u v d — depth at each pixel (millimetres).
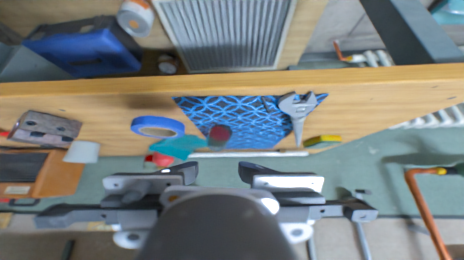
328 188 701
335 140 437
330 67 970
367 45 963
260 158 773
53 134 293
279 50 724
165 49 802
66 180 599
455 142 745
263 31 662
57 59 684
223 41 711
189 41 704
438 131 770
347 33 883
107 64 717
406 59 284
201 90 222
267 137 462
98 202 739
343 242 620
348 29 860
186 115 303
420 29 272
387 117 320
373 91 225
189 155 637
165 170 125
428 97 242
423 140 758
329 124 360
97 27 599
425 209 577
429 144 749
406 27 283
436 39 260
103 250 661
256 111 286
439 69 207
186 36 673
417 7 294
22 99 244
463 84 209
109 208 81
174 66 826
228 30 653
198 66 855
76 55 665
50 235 696
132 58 717
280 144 564
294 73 220
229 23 608
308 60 991
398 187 685
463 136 753
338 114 304
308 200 88
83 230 696
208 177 753
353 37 908
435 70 207
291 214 80
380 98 245
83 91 231
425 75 205
